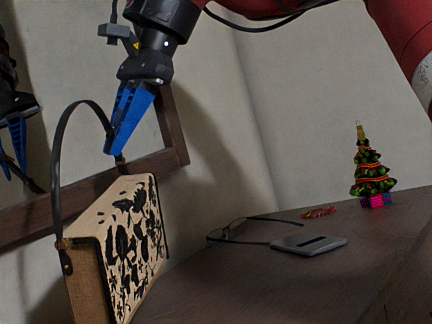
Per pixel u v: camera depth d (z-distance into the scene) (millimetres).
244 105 1806
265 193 1817
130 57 1128
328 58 1741
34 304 1068
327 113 1768
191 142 1553
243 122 1784
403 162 1715
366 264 1075
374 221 1328
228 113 1724
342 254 1165
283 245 1284
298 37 1761
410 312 1091
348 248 1192
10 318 1020
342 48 1723
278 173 1848
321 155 1794
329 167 1791
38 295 1079
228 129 1709
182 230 1460
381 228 1264
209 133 1628
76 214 1191
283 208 1860
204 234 1530
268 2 1161
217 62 1723
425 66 644
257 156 1816
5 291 1022
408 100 1683
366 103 1724
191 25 1130
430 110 651
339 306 924
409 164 1710
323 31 1733
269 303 1012
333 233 1321
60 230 880
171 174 1463
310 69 1764
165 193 1432
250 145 1794
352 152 1761
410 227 1217
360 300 925
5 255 1036
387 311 994
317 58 1752
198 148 1574
